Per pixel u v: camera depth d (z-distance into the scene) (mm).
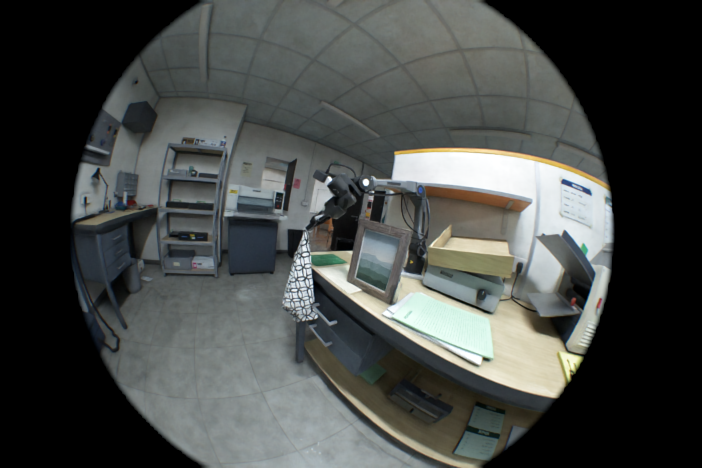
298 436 290
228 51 469
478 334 243
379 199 4795
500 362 137
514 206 434
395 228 422
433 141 2046
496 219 579
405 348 283
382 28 405
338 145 3229
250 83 1105
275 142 2618
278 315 1365
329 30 481
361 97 1451
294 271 586
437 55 508
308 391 638
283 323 1271
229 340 840
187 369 384
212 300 1198
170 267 1164
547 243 241
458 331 271
